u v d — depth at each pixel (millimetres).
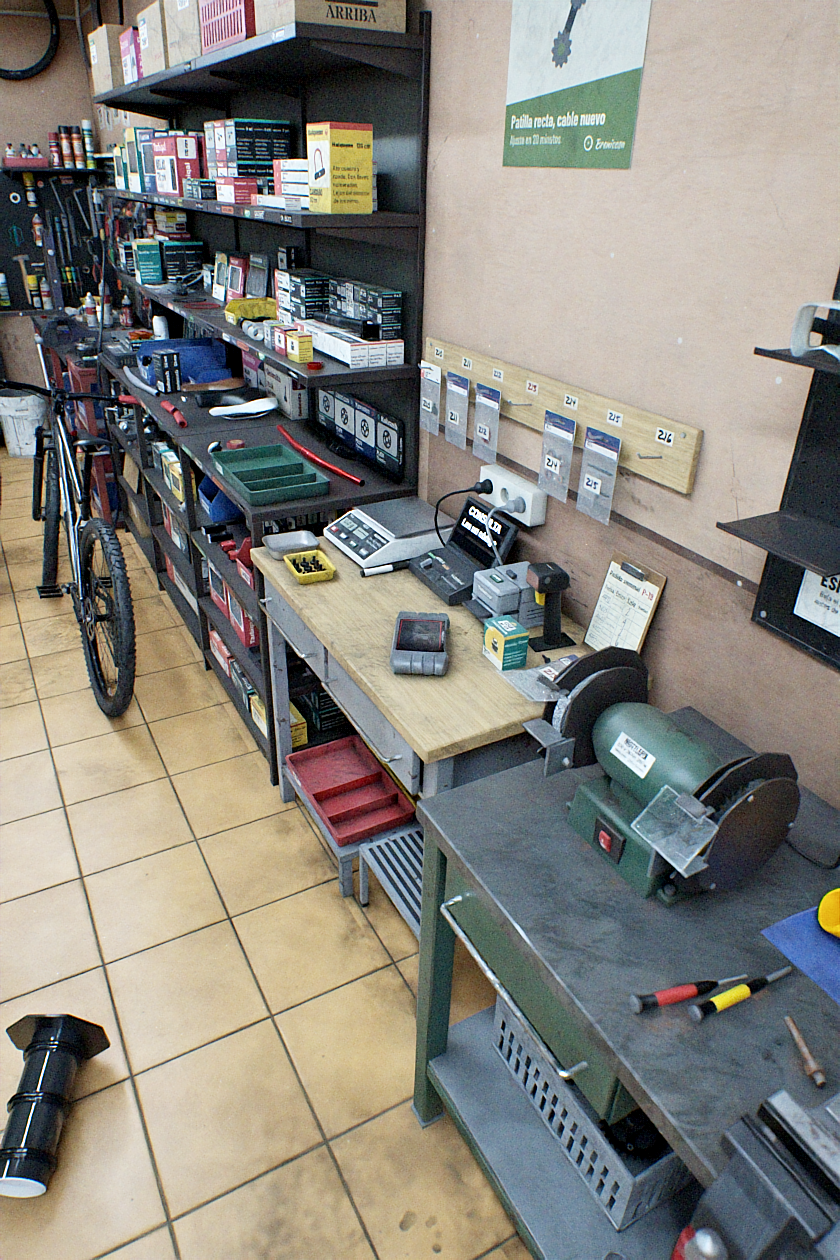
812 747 1402
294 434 2931
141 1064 1867
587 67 1509
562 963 1085
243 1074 1854
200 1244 1551
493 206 1857
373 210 2238
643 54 1390
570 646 1819
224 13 2147
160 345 3670
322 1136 1739
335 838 2268
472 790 1387
